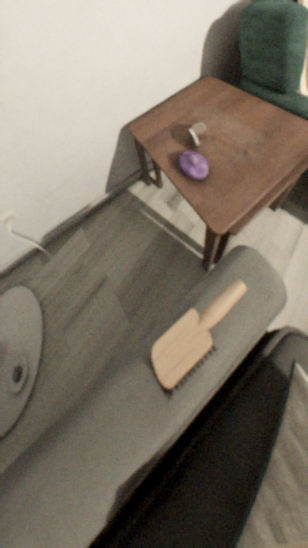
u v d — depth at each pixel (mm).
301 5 580
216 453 336
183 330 347
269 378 378
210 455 336
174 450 395
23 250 933
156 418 306
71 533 260
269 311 364
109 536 305
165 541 297
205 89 877
